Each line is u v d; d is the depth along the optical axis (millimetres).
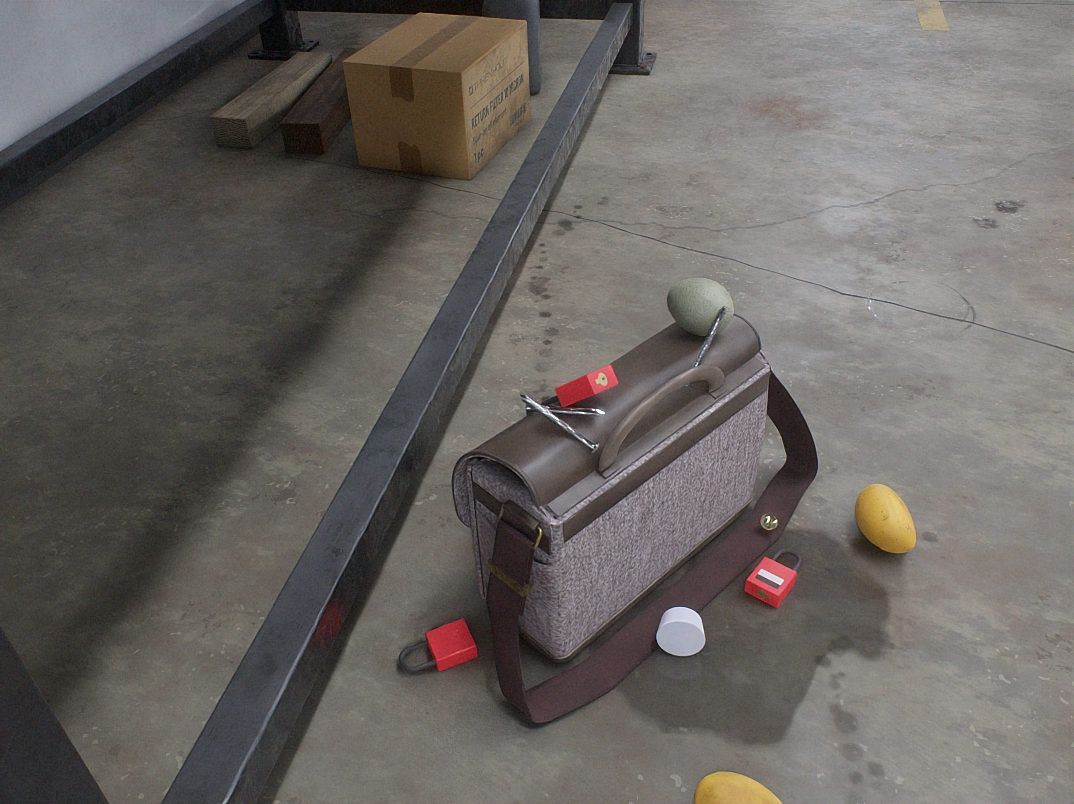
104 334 1502
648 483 917
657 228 1709
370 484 959
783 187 1820
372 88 1852
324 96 2115
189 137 2138
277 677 778
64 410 1348
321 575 864
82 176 1991
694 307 951
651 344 994
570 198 1819
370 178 1927
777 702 927
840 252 1615
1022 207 1718
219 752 726
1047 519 1106
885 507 1047
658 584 1040
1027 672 943
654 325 1461
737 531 1107
